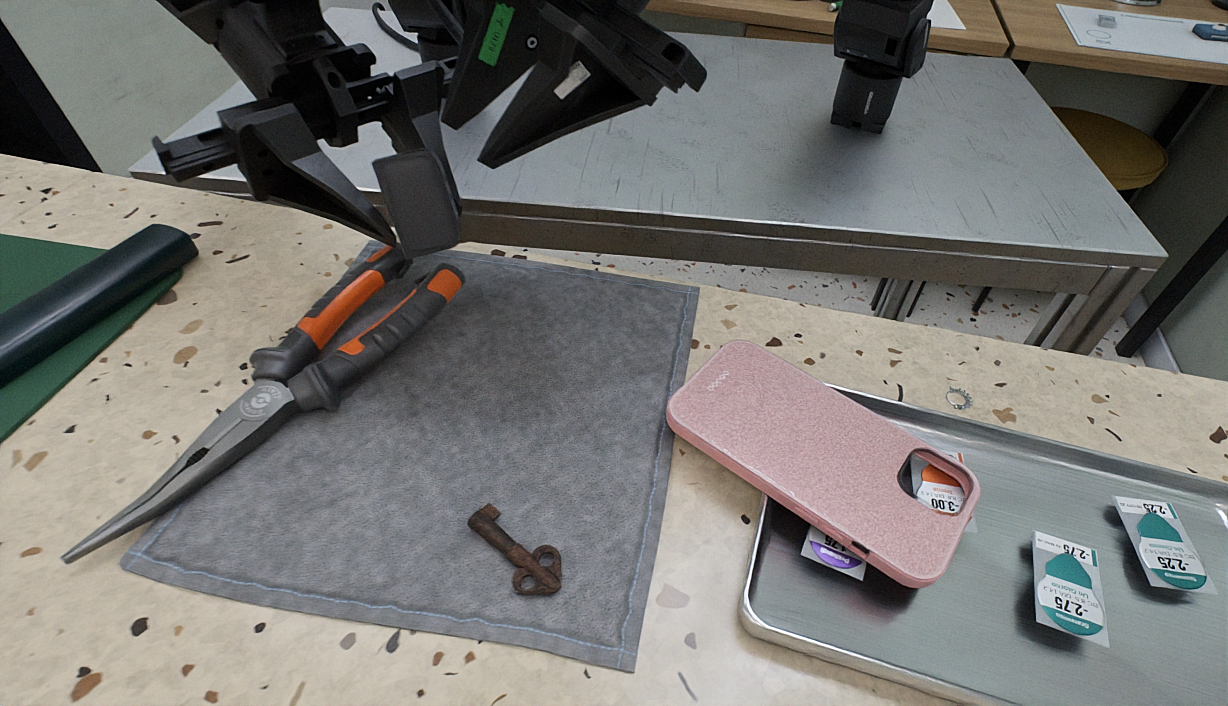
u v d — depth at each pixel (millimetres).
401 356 393
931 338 430
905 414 369
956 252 565
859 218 563
